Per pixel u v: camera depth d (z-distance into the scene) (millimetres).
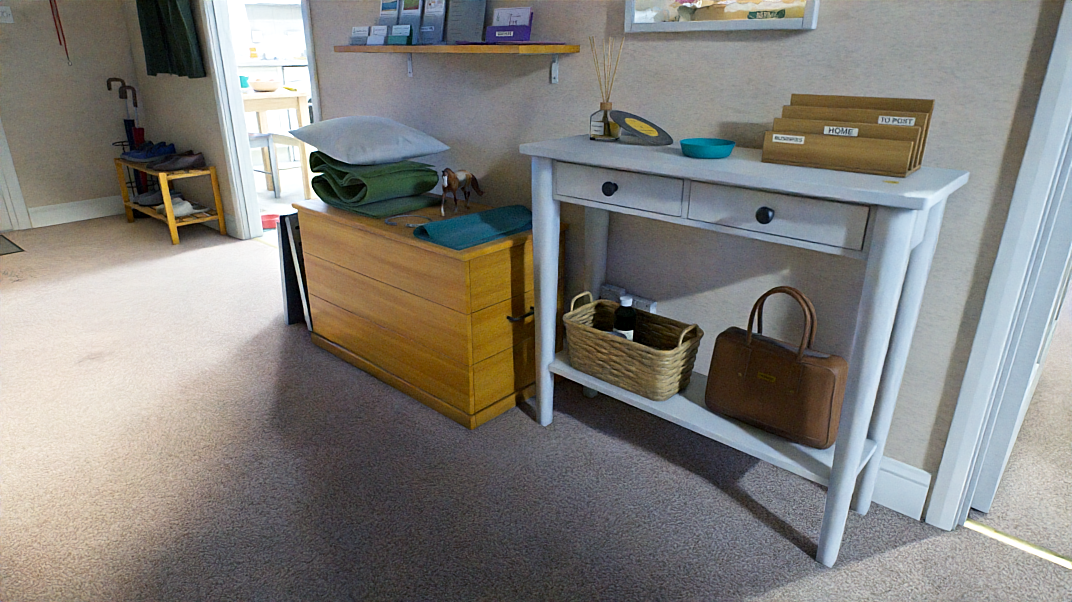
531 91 1968
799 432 1412
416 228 1804
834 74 1385
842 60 1368
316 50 2696
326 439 1812
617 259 1914
